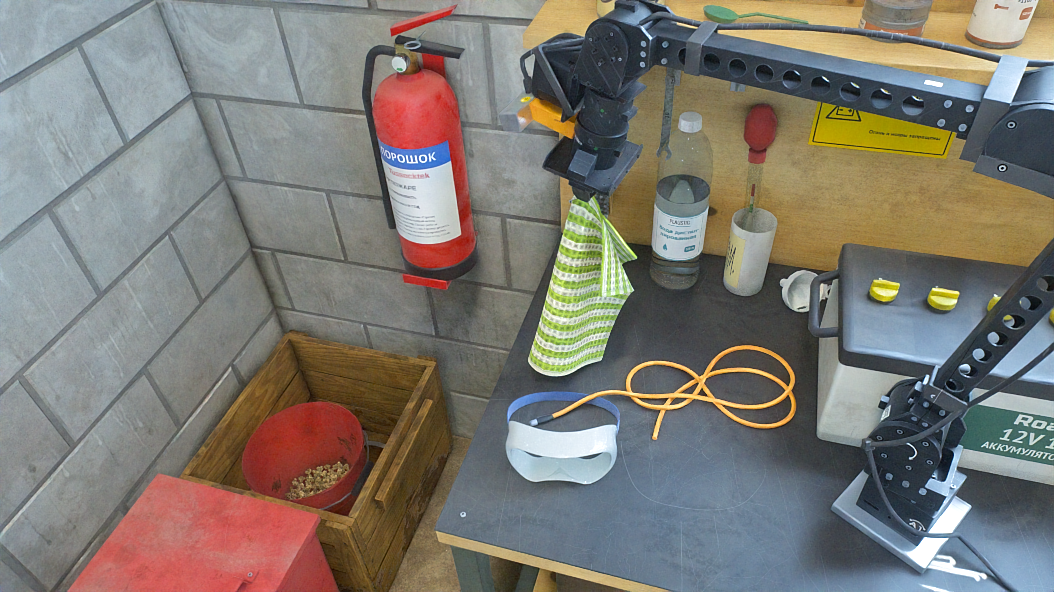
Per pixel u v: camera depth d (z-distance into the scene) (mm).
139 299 1469
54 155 1236
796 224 1282
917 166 1151
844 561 930
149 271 1482
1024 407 911
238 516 1287
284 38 1369
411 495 1796
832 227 1265
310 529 1262
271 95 1463
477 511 1008
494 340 1762
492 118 1354
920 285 1007
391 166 1274
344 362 1900
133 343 1472
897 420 844
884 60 903
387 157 1267
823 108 1132
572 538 972
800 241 1303
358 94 1400
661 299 1297
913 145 1130
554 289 1041
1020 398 903
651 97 1203
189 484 1341
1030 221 1157
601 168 892
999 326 725
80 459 1393
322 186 1590
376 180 1533
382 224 1613
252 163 1605
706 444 1069
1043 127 577
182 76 1483
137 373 1501
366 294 1785
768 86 716
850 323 962
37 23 1169
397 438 1654
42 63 1193
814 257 1316
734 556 942
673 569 934
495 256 1579
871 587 904
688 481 1026
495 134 1370
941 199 1175
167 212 1503
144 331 1496
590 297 1087
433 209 1316
